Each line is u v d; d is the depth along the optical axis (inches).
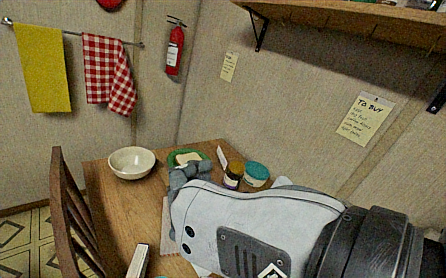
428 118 16.77
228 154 36.14
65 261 9.46
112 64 35.12
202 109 46.79
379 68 19.27
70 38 30.15
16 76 27.79
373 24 15.39
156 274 15.05
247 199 3.69
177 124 57.88
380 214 2.44
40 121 33.60
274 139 31.45
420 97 16.88
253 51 32.14
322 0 16.10
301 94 26.69
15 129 31.37
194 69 47.10
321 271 2.28
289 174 30.12
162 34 40.23
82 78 34.74
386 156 19.93
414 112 17.40
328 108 24.11
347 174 23.38
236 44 34.94
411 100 17.45
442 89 15.59
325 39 23.05
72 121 37.63
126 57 36.14
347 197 23.53
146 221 19.06
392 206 19.99
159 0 36.00
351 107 21.91
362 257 2.02
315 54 24.31
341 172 23.93
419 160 17.72
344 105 22.58
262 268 3.06
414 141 17.86
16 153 33.36
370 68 19.91
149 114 49.38
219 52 38.94
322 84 24.24
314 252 2.54
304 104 26.56
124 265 14.87
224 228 3.51
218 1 36.95
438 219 16.94
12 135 31.48
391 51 18.22
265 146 33.13
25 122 31.96
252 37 31.84
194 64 46.80
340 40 21.76
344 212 2.76
